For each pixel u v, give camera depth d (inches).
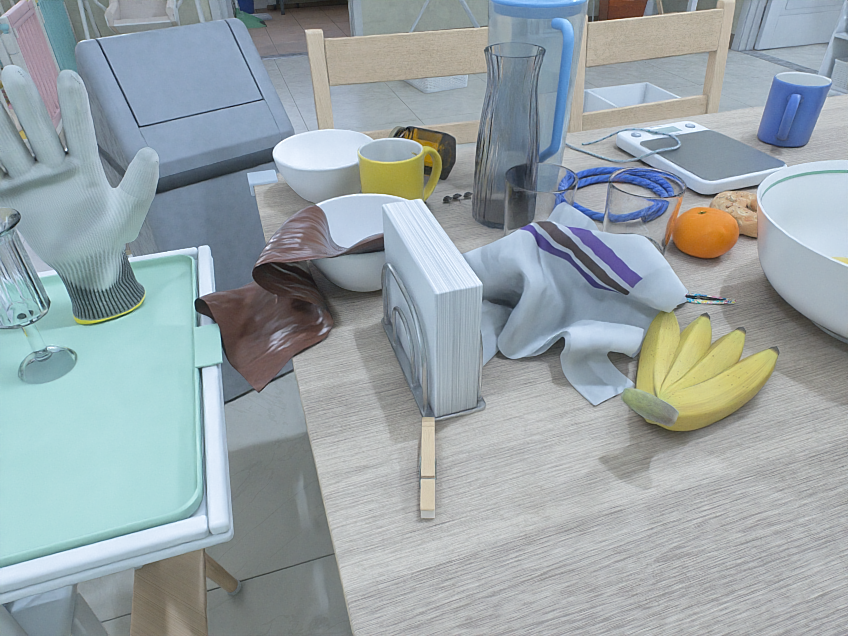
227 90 49.23
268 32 198.74
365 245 21.82
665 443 18.62
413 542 16.03
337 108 135.30
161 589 30.98
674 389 18.36
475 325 17.62
